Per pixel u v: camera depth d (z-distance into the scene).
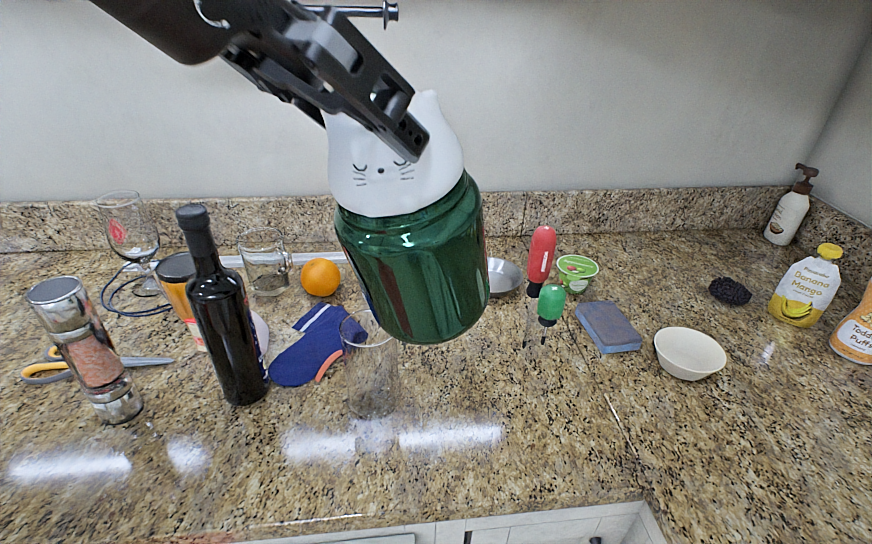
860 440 0.643
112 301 0.834
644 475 0.591
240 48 0.249
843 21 0.893
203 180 0.926
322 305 0.839
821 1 0.867
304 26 0.210
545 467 0.594
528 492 0.566
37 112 0.820
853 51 0.929
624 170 1.024
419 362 0.736
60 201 0.910
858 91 0.942
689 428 0.650
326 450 0.604
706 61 0.906
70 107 0.822
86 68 0.790
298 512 0.537
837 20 0.890
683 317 0.849
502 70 0.871
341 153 0.306
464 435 0.629
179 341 0.757
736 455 0.617
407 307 0.373
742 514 0.552
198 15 0.195
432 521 0.562
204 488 0.557
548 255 0.593
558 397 0.688
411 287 0.355
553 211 1.041
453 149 0.321
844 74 0.955
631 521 0.640
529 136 0.953
